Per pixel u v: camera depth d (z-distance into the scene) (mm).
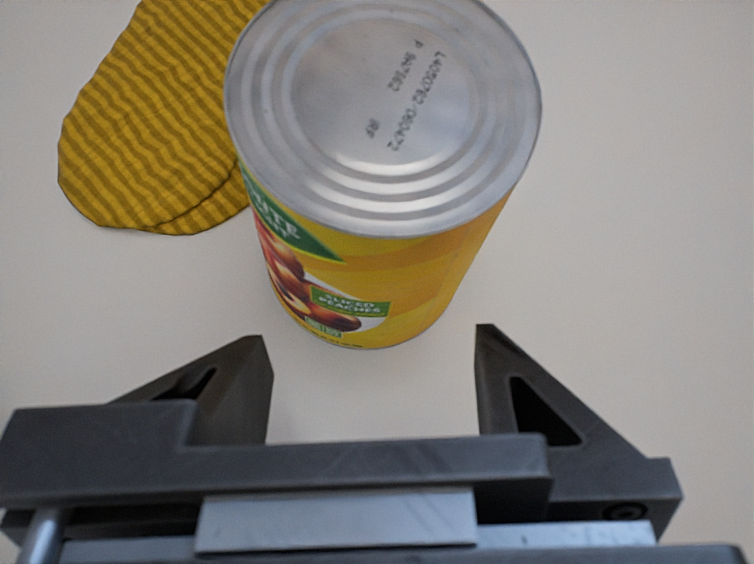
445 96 148
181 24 263
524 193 257
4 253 231
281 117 143
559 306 241
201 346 225
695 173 267
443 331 234
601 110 275
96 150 240
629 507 113
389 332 210
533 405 133
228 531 89
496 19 158
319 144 141
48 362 219
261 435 143
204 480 92
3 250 231
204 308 230
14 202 238
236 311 230
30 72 259
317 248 149
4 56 260
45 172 244
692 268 251
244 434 129
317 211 135
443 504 89
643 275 248
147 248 236
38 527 94
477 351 144
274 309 232
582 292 244
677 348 239
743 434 229
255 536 88
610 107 276
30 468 96
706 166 269
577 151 266
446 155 143
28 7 270
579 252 250
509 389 131
